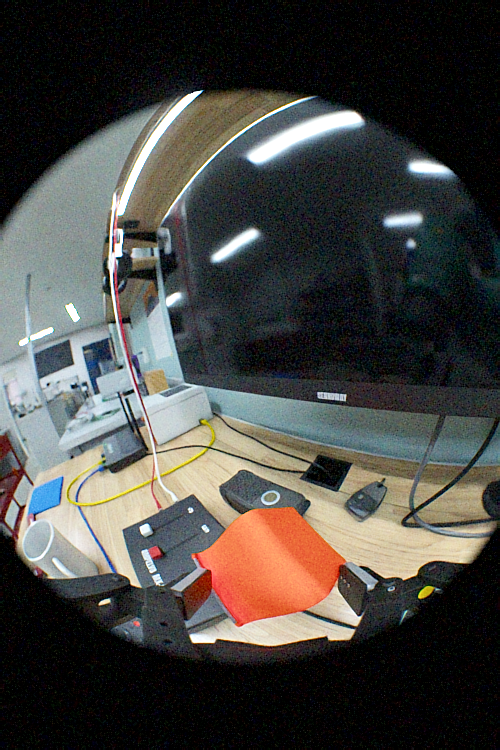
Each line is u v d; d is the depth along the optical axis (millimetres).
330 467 278
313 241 95
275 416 439
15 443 1068
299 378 145
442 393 66
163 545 130
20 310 1151
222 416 558
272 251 120
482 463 86
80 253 1249
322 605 57
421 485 142
